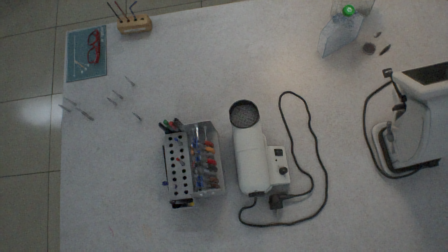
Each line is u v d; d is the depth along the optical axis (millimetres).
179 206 1037
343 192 1004
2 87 2139
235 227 1015
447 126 723
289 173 1037
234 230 1013
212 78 1147
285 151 1056
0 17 2292
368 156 1022
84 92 1191
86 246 1052
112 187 1091
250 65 1143
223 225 1021
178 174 995
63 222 1080
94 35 1238
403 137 845
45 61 2148
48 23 2223
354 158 1025
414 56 1084
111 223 1062
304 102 1083
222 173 1024
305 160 1042
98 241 1052
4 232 1888
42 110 2059
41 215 1888
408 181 989
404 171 965
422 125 730
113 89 1181
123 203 1074
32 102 2082
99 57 1217
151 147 1110
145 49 1206
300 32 1152
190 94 1141
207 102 1127
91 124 1157
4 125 2066
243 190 927
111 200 1081
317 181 1021
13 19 2271
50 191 1919
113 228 1057
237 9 1204
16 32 2239
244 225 1014
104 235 1054
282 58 1136
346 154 1031
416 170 955
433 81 705
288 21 1168
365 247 958
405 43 1099
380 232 963
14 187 1952
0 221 1908
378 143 1009
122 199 1077
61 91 2077
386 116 1046
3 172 1985
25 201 1921
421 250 937
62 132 1162
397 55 1092
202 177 897
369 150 1026
